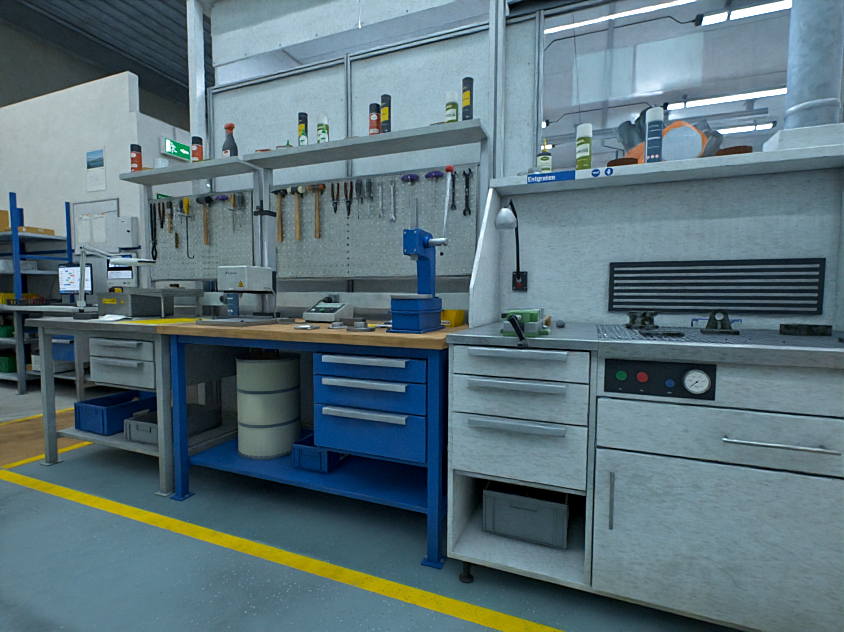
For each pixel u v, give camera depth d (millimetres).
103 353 2215
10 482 2238
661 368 1192
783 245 1674
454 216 2145
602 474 1252
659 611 1346
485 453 1383
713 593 1162
